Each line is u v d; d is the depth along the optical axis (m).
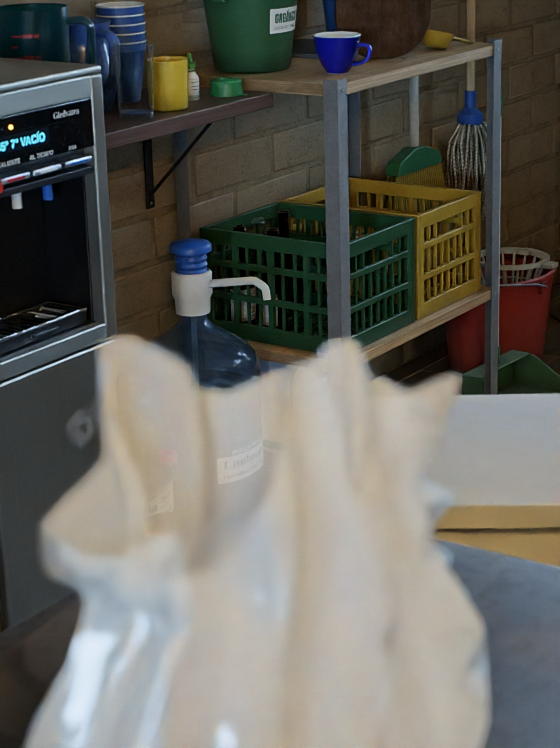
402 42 3.732
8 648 1.388
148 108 3.303
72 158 2.783
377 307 3.707
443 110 4.626
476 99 4.770
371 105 4.320
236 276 3.716
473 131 4.570
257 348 3.687
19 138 2.673
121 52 3.329
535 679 1.267
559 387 4.390
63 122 2.753
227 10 3.520
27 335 2.797
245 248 3.685
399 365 4.646
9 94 2.639
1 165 2.650
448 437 1.916
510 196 5.039
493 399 2.036
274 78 3.500
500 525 1.732
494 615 1.355
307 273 3.606
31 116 2.689
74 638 1.359
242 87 3.521
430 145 4.602
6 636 1.417
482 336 4.486
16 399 2.760
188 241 3.477
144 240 3.636
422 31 3.735
